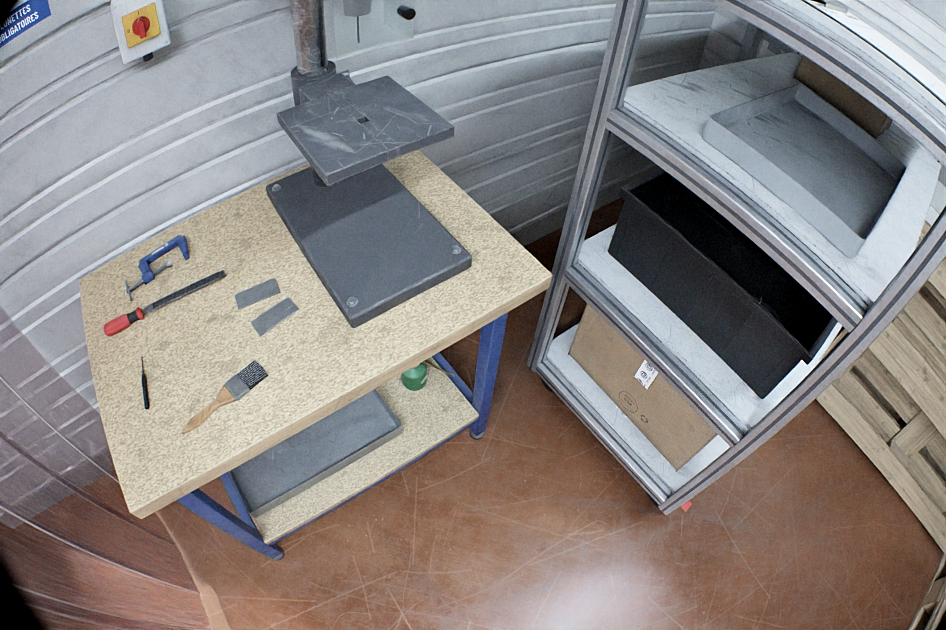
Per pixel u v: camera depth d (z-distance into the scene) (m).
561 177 1.969
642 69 1.793
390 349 0.858
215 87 0.869
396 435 1.370
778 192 0.743
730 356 1.044
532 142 1.712
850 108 1.044
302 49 0.791
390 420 1.404
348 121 0.759
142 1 0.584
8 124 0.548
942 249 0.459
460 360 1.786
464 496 1.482
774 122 0.925
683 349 1.083
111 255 0.930
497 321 1.098
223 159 1.005
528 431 1.639
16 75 0.505
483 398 1.372
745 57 1.745
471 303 0.935
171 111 0.831
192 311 0.861
